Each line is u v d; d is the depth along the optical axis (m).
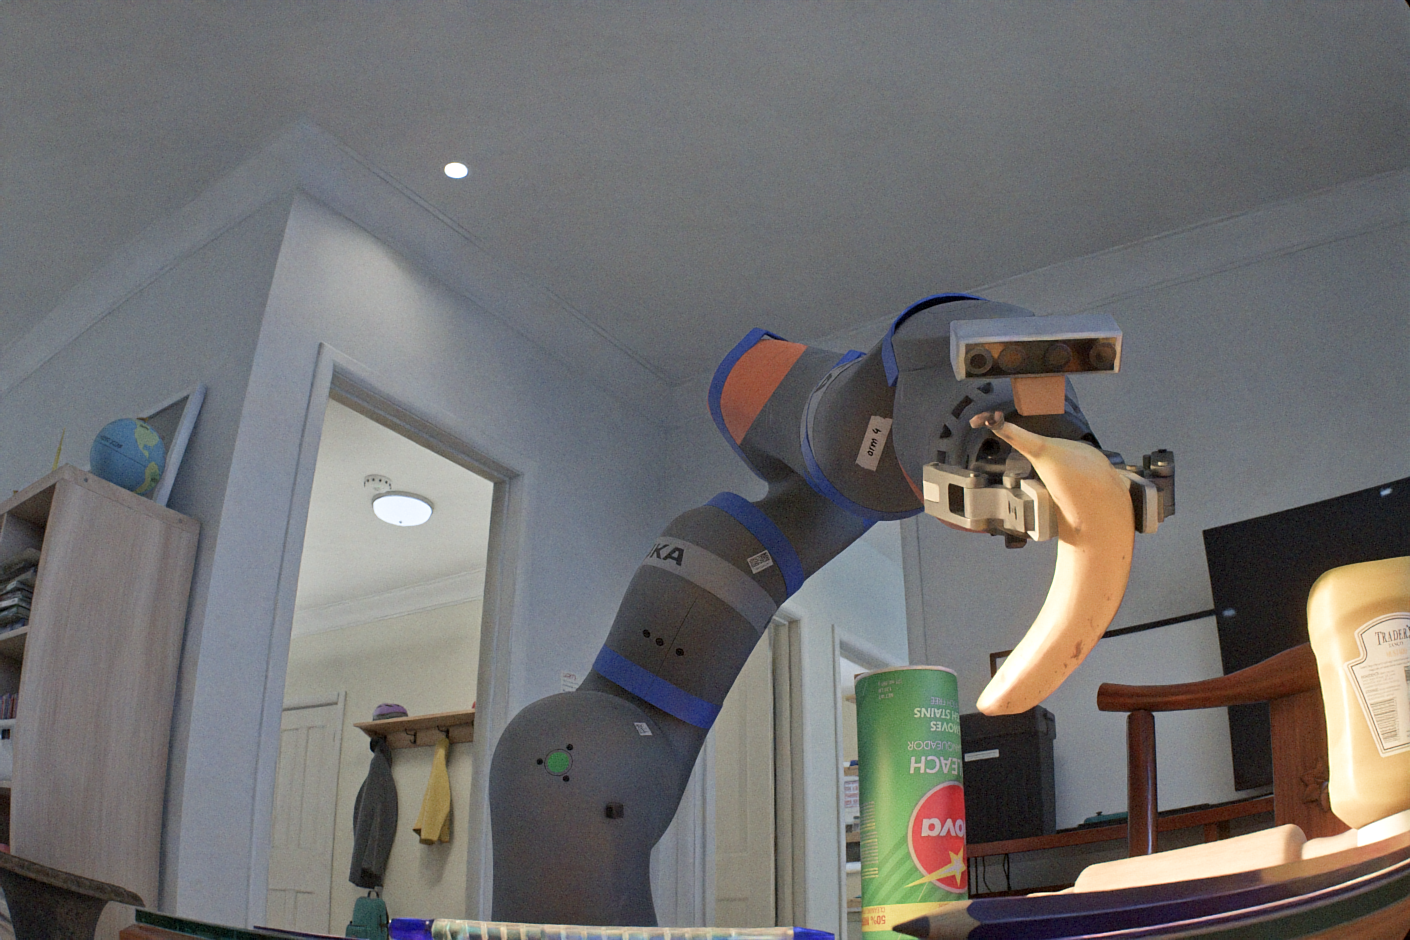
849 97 2.741
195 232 3.097
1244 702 0.783
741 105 2.778
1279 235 3.057
